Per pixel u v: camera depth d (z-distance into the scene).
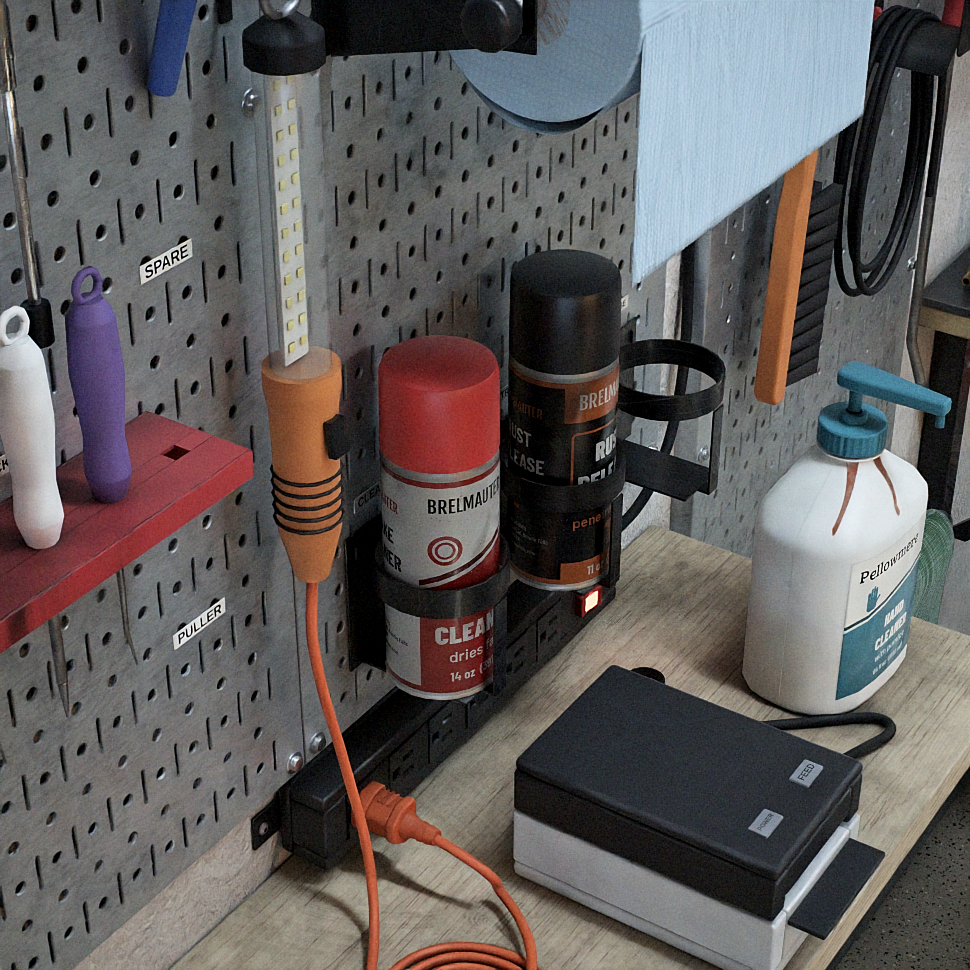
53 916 0.989
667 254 0.979
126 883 1.034
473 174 1.111
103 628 0.953
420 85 1.040
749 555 1.655
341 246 1.024
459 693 1.135
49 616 0.815
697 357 1.327
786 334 1.459
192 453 0.898
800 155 1.081
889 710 1.322
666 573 1.454
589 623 1.403
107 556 0.835
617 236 1.281
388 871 1.194
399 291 1.083
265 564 1.054
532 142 1.155
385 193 1.043
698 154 0.974
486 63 0.943
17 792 0.935
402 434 1.049
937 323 1.874
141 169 0.877
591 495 1.184
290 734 1.127
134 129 0.865
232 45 0.903
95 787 0.986
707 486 1.324
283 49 0.862
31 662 0.915
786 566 1.265
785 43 1.021
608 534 1.223
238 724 1.078
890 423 1.864
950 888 2.482
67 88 0.823
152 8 0.851
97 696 0.965
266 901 1.172
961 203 1.908
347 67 0.982
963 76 1.804
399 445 1.054
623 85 0.907
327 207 1.003
